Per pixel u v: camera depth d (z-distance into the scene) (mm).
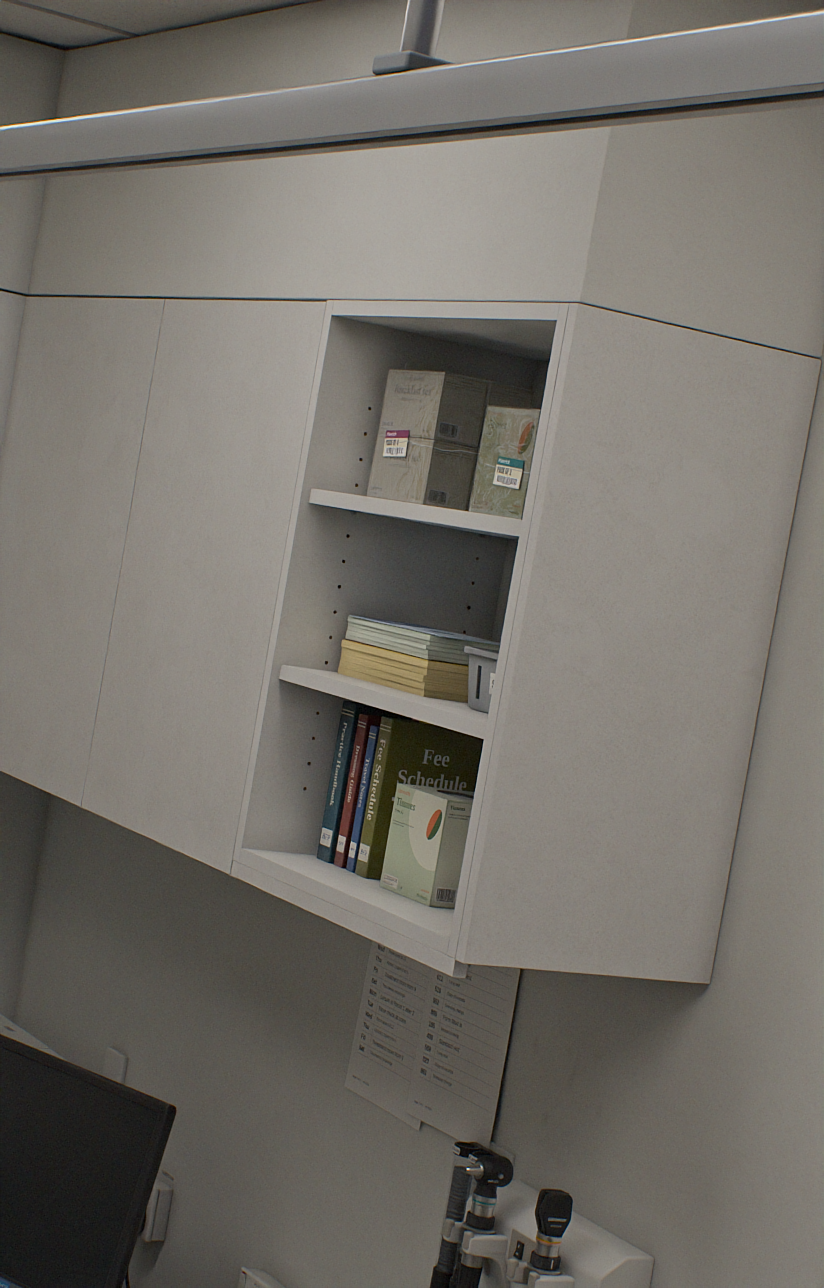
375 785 3159
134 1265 4093
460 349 3304
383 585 3292
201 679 3395
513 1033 3259
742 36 923
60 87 4094
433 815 3022
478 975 3337
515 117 1051
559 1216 2960
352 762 3219
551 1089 3173
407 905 2987
